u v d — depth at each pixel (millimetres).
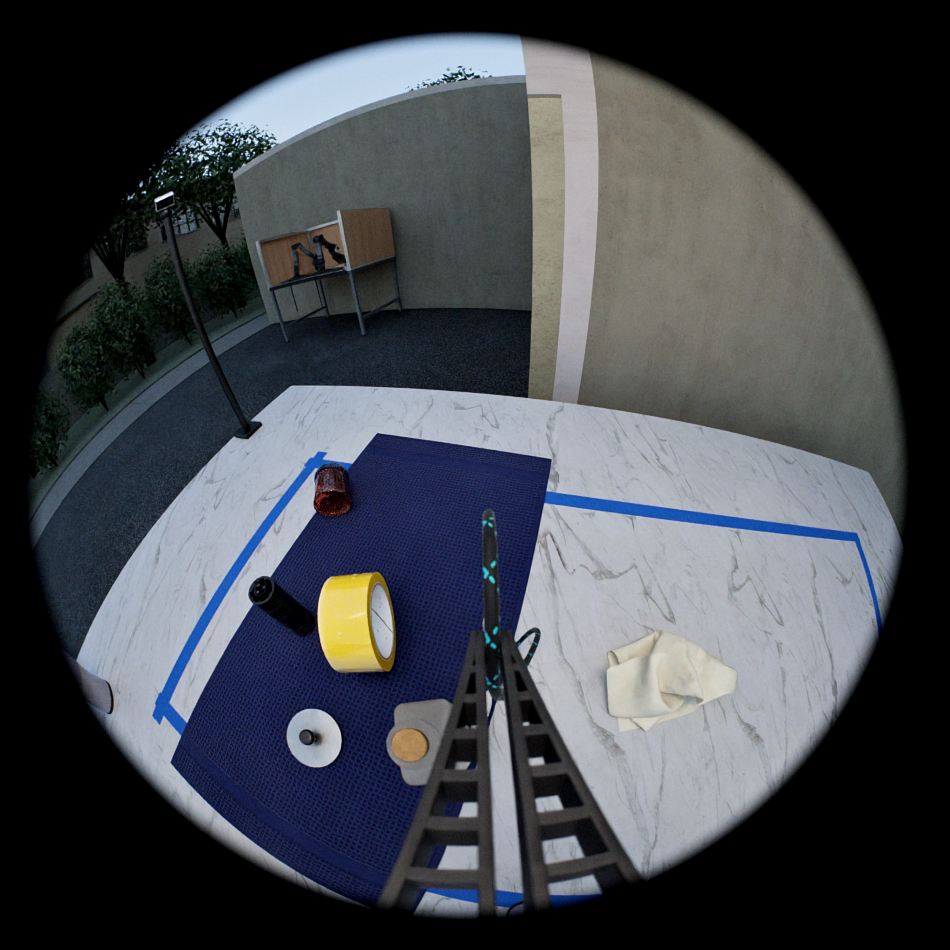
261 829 141
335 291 4002
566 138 405
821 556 312
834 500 384
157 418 2579
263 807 165
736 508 415
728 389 675
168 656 282
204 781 165
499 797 199
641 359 727
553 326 750
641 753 210
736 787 139
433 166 2496
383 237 3028
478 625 336
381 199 2898
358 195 2889
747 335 557
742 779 144
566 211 535
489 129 2046
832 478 426
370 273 3690
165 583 371
